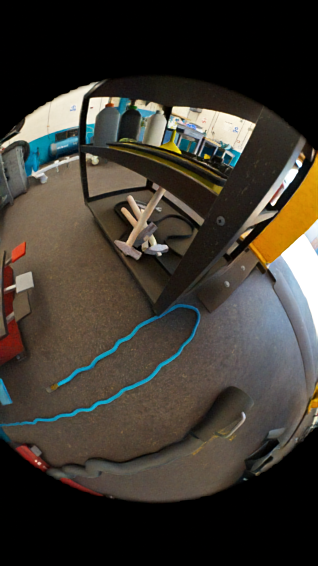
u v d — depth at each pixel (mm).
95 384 387
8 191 529
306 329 743
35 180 1050
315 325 879
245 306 673
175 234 601
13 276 466
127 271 619
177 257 538
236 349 549
